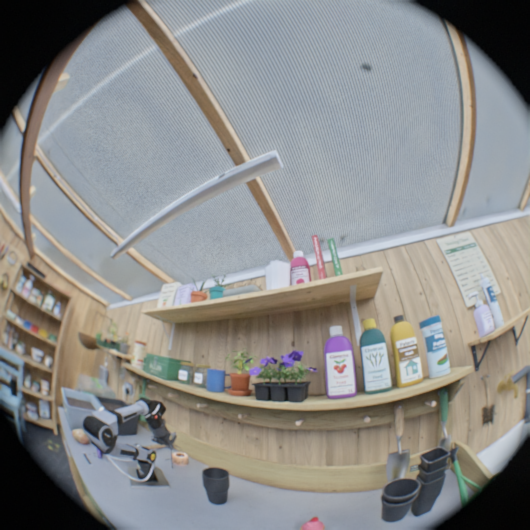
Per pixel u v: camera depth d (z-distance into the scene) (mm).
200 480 324
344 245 907
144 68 206
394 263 696
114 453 162
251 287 675
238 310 785
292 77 313
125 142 424
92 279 1376
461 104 183
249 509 196
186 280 1261
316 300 681
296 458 439
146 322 1241
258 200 655
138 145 452
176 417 705
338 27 135
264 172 521
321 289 594
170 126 422
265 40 204
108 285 1379
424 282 589
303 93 356
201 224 816
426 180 522
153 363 752
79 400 419
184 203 612
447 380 273
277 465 397
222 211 754
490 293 342
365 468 285
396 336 463
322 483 299
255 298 658
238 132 472
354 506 156
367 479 250
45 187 408
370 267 741
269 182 637
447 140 342
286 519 149
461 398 283
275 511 190
